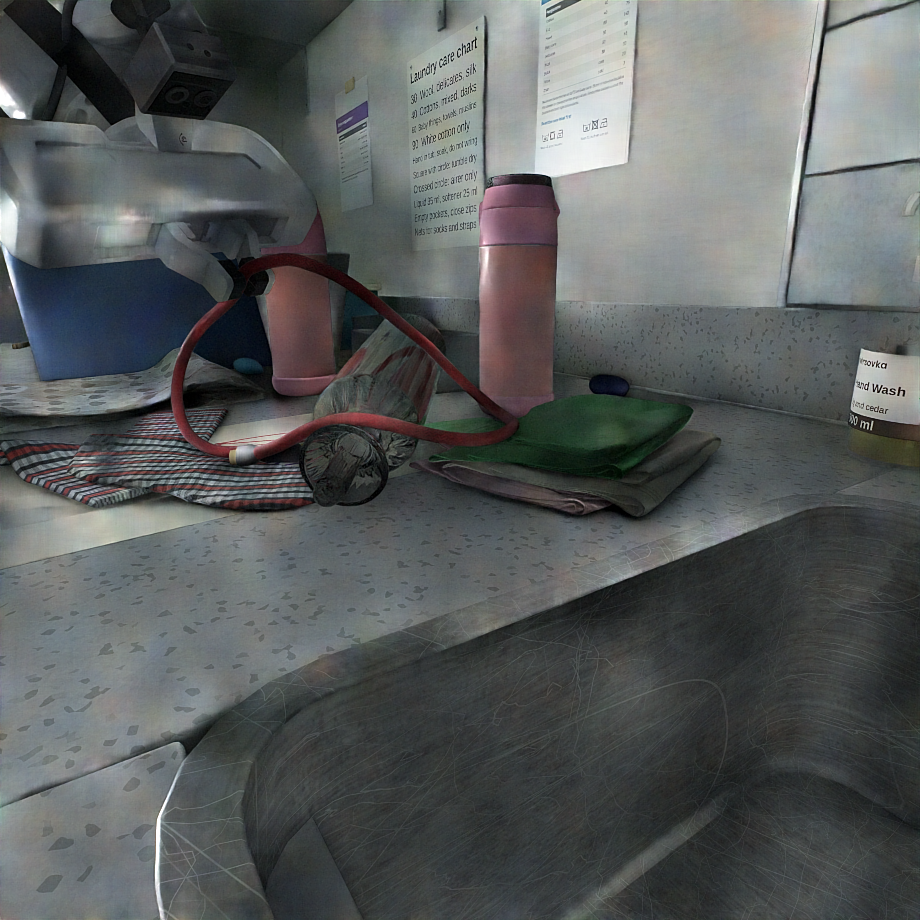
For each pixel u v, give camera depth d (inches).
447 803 8.50
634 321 25.63
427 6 35.04
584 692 9.65
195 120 15.28
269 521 11.99
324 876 6.40
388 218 43.15
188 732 6.40
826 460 15.59
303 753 6.82
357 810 7.61
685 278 23.94
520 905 10.10
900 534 12.13
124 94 14.33
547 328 20.05
